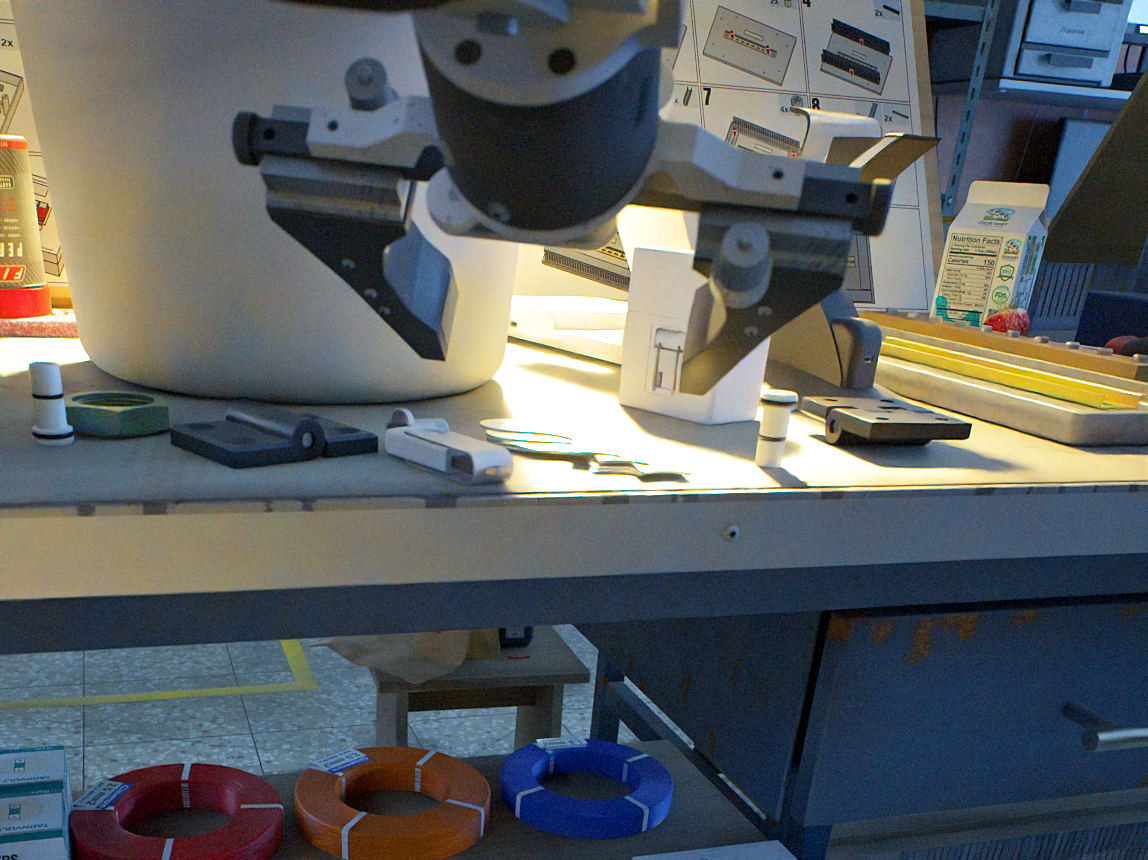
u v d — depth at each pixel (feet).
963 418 2.008
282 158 1.041
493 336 1.901
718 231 1.003
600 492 1.390
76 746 6.745
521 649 5.742
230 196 1.580
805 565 1.509
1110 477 1.623
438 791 5.008
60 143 1.657
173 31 1.479
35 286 2.287
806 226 0.986
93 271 1.731
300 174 1.038
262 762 6.693
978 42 9.869
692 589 1.677
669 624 2.339
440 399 1.890
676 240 2.297
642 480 1.447
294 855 4.580
